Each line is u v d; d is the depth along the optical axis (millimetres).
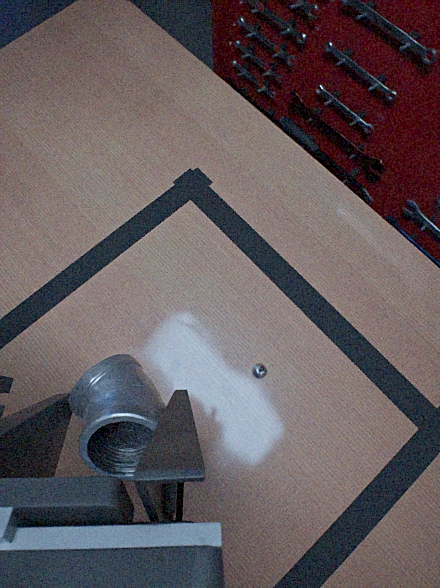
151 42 603
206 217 512
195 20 1555
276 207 515
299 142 963
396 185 820
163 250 500
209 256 496
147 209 517
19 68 594
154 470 101
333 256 493
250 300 478
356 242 498
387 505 410
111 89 577
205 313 475
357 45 696
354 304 474
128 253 500
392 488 414
